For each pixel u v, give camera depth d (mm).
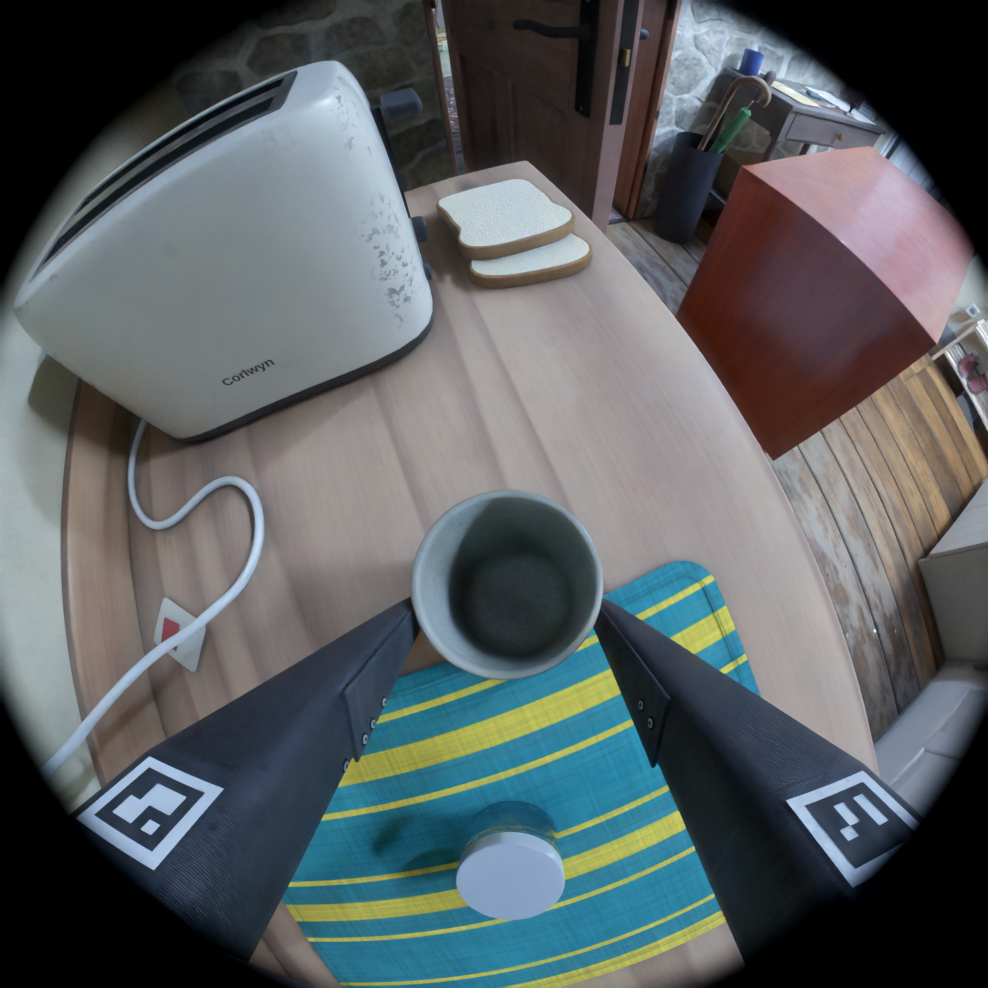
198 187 105
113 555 229
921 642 864
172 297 145
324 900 165
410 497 248
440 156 951
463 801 189
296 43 465
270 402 257
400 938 155
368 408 269
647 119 994
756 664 202
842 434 1119
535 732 200
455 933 156
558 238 289
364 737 78
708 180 1077
